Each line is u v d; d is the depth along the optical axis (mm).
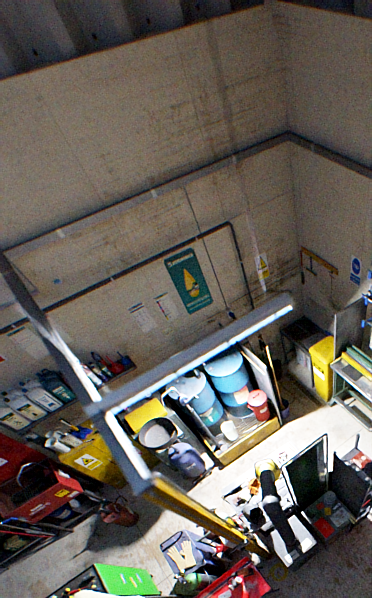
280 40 2282
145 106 2086
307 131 2584
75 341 2840
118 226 2448
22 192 2011
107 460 3666
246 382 3736
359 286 3258
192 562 2981
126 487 4222
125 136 2126
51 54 1758
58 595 2670
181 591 3596
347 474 2378
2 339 2487
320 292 3884
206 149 2457
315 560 3664
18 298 1812
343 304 3672
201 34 2018
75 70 1810
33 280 2353
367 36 1857
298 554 2885
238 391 3731
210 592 2800
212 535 3104
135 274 2764
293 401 4690
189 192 2588
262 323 1642
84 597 1824
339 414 4549
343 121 2294
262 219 3143
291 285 4000
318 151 2577
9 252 2139
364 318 3493
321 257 3451
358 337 3723
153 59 1965
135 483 1241
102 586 2683
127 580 3047
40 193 2063
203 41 2045
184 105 2202
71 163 2056
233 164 2646
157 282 2930
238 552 3755
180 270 2983
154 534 3912
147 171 2326
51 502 3390
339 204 2798
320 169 2721
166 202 2536
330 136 2451
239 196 2855
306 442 4373
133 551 3832
